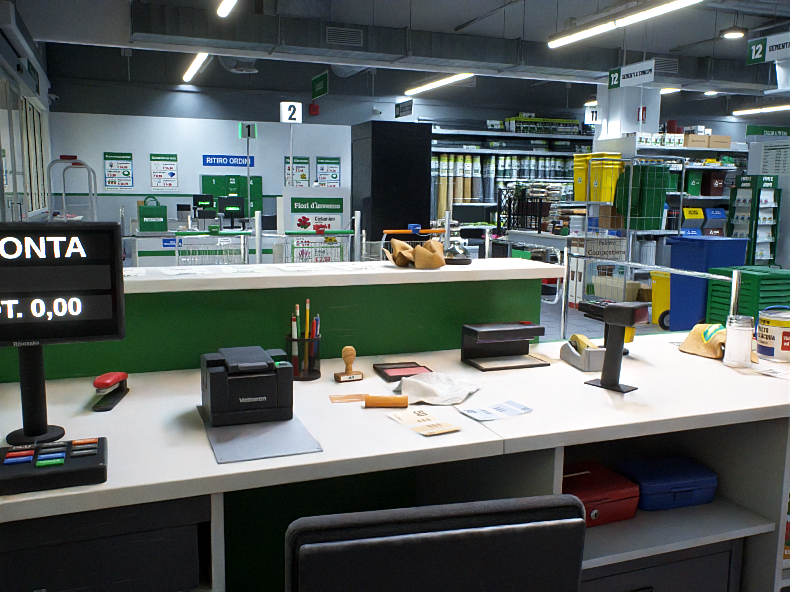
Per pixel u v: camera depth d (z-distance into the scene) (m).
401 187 6.741
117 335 1.221
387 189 6.695
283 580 1.895
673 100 17.659
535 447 1.297
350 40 9.628
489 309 2.002
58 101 12.913
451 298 1.956
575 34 9.396
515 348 1.877
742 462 1.666
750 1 9.661
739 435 1.671
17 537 1.026
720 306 6.379
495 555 0.987
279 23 9.260
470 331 1.784
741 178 9.115
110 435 1.263
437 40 10.082
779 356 1.874
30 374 1.214
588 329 7.108
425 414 1.395
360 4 10.210
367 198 6.737
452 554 0.971
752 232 8.950
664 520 1.590
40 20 8.843
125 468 1.116
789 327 1.858
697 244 6.555
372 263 1.971
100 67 13.077
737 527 1.562
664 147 11.110
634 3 11.808
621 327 1.572
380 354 1.904
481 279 1.867
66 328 1.190
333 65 14.378
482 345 1.840
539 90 16.314
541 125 15.727
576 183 11.551
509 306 2.024
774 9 9.889
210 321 1.734
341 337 1.858
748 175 9.013
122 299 1.217
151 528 1.091
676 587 1.580
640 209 7.443
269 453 1.174
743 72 12.071
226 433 1.267
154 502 1.087
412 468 1.985
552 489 1.352
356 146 6.976
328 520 0.959
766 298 6.071
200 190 13.829
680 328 6.929
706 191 11.731
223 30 9.059
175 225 10.431
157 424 1.324
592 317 1.958
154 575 1.101
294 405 1.449
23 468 1.039
